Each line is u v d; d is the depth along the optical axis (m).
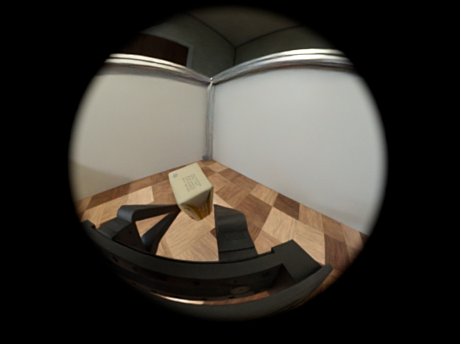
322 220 0.207
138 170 0.334
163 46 0.325
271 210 0.281
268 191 0.382
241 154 0.474
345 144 0.147
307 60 0.120
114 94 0.142
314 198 0.257
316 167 0.237
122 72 0.121
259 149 0.390
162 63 0.201
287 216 0.252
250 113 0.365
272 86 0.256
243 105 0.374
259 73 0.264
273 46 0.500
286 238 0.180
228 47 0.721
